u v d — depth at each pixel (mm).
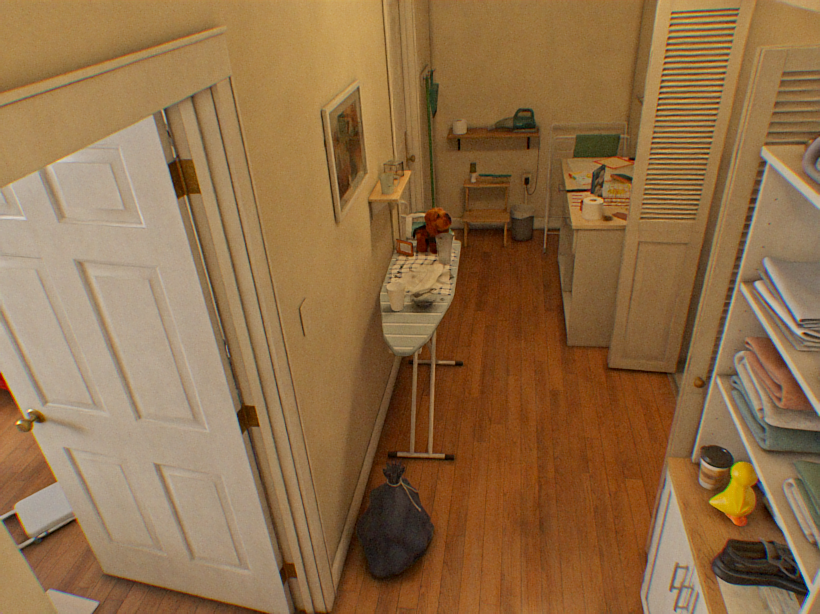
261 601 2469
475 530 2795
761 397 1549
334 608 2513
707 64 2779
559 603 2468
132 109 1105
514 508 2888
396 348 2519
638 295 3444
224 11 1482
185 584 2569
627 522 2780
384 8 3178
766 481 1451
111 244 1677
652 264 3329
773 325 1452
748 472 1699
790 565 1577
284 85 1875
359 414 2958
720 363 1779
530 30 4753
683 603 1837
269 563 2305
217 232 1607
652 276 3366
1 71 851
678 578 1917
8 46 862
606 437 3250
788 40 2799
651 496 2897
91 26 1026
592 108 4981
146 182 1534
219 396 1885
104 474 2300
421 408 3549
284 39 1865
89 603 2602
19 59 881
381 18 3169
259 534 2221
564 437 3270
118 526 2474
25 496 3166
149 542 2472
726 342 1740
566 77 4889
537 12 4681
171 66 1225
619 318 3546
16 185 1660
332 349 2468
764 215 1536
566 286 4438
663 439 3211
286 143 1905
